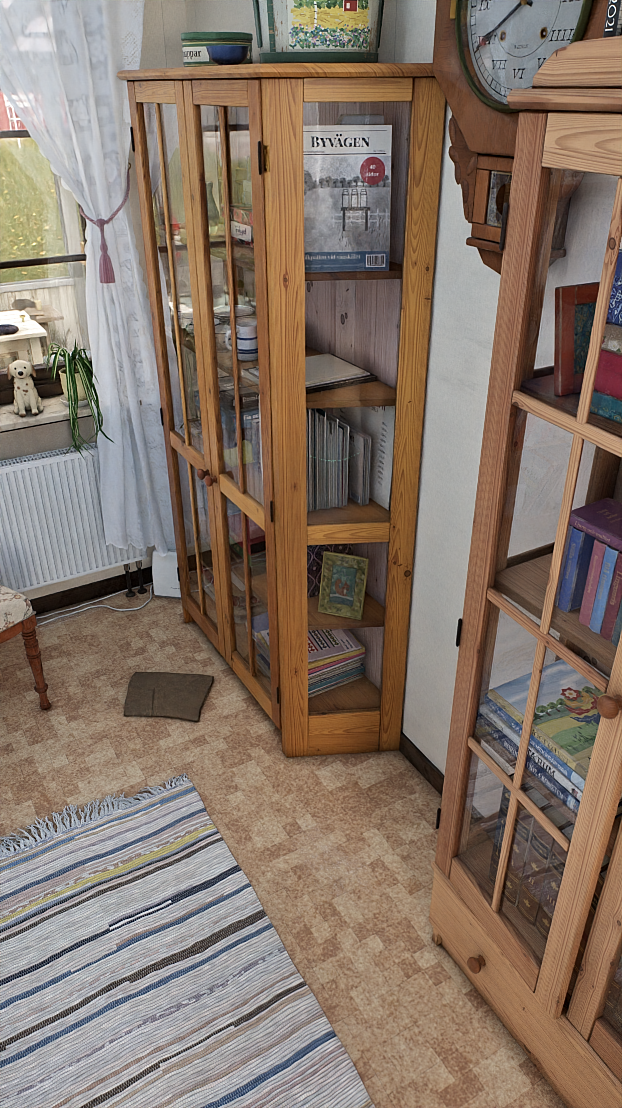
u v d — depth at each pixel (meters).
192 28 2.459
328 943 1.928
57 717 2.621
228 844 2.180
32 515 2.858
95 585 3.201
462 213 1.641
